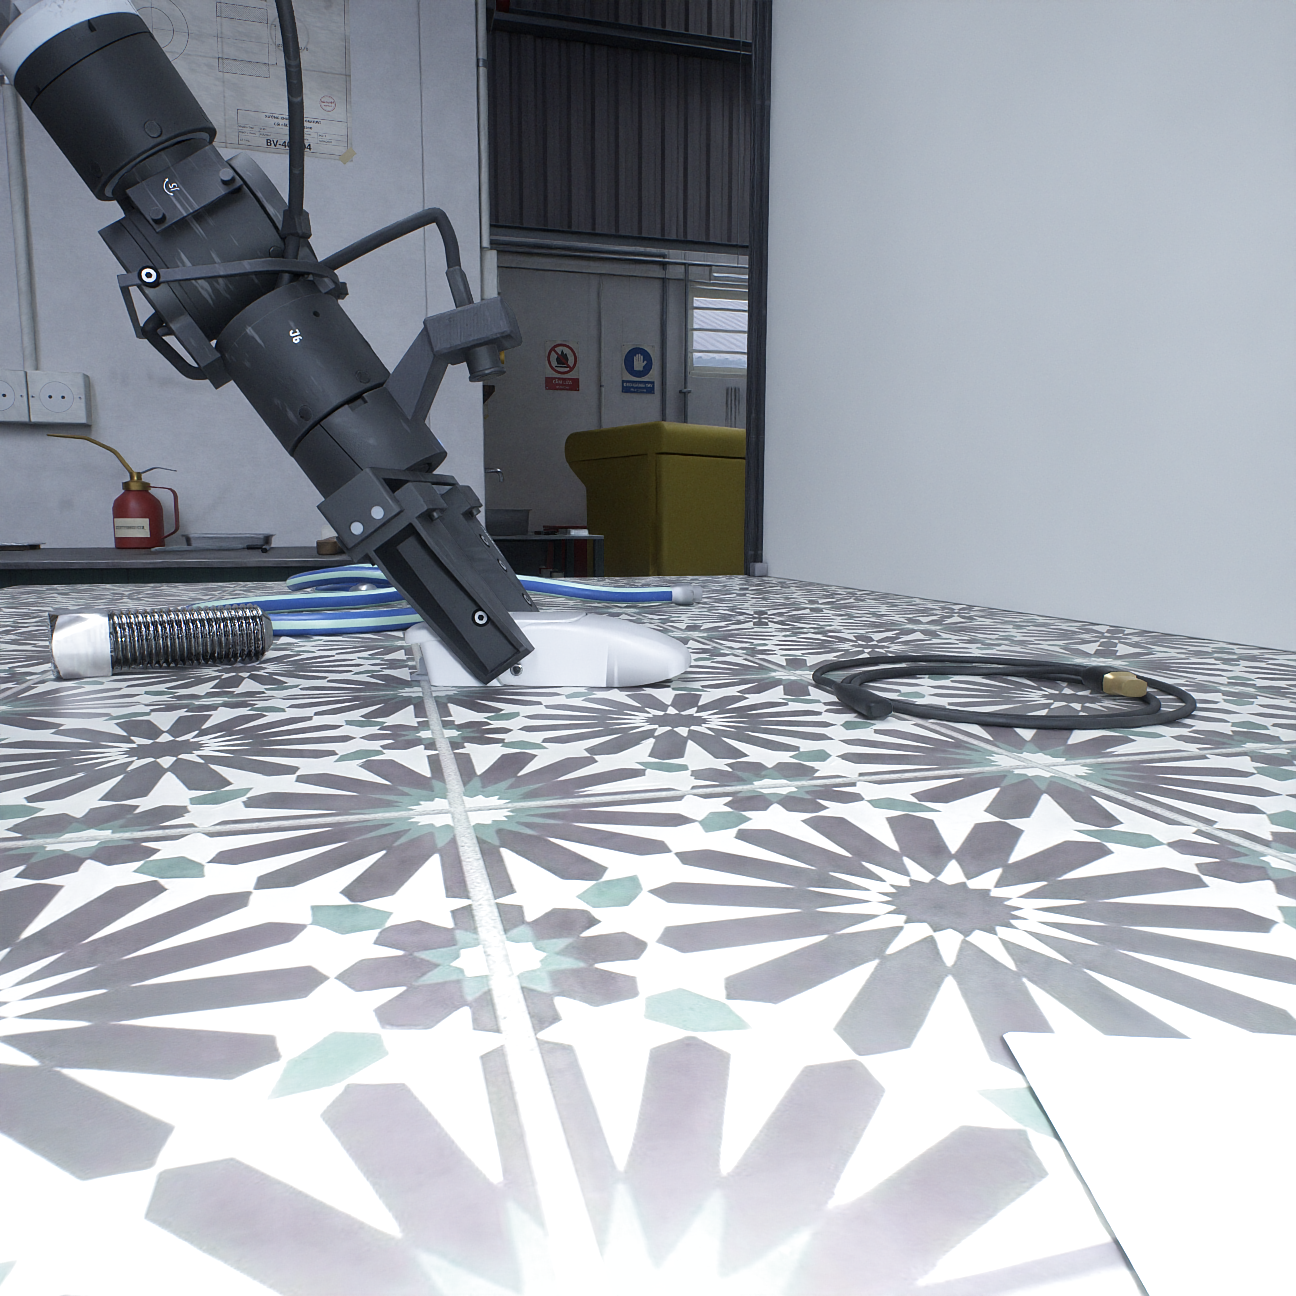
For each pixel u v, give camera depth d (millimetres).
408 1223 99
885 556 964
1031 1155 110
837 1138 113
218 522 1695
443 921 174
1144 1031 137
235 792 256
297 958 159
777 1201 102
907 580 925
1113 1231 98
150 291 386
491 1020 139
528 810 240
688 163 5600
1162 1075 121
